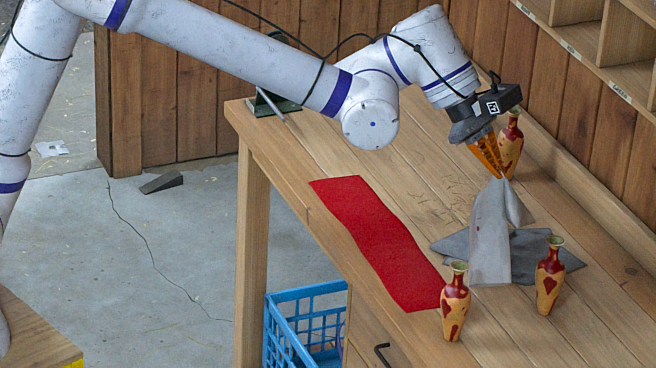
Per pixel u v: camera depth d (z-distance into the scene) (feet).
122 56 17.013
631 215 11.284
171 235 16.924
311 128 12.729
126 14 9.907
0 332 11.226
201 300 16.029
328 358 14.353
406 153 12.418
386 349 11.288
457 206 11.836
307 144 12.542
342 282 13.934
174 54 17.244
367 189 12.026
